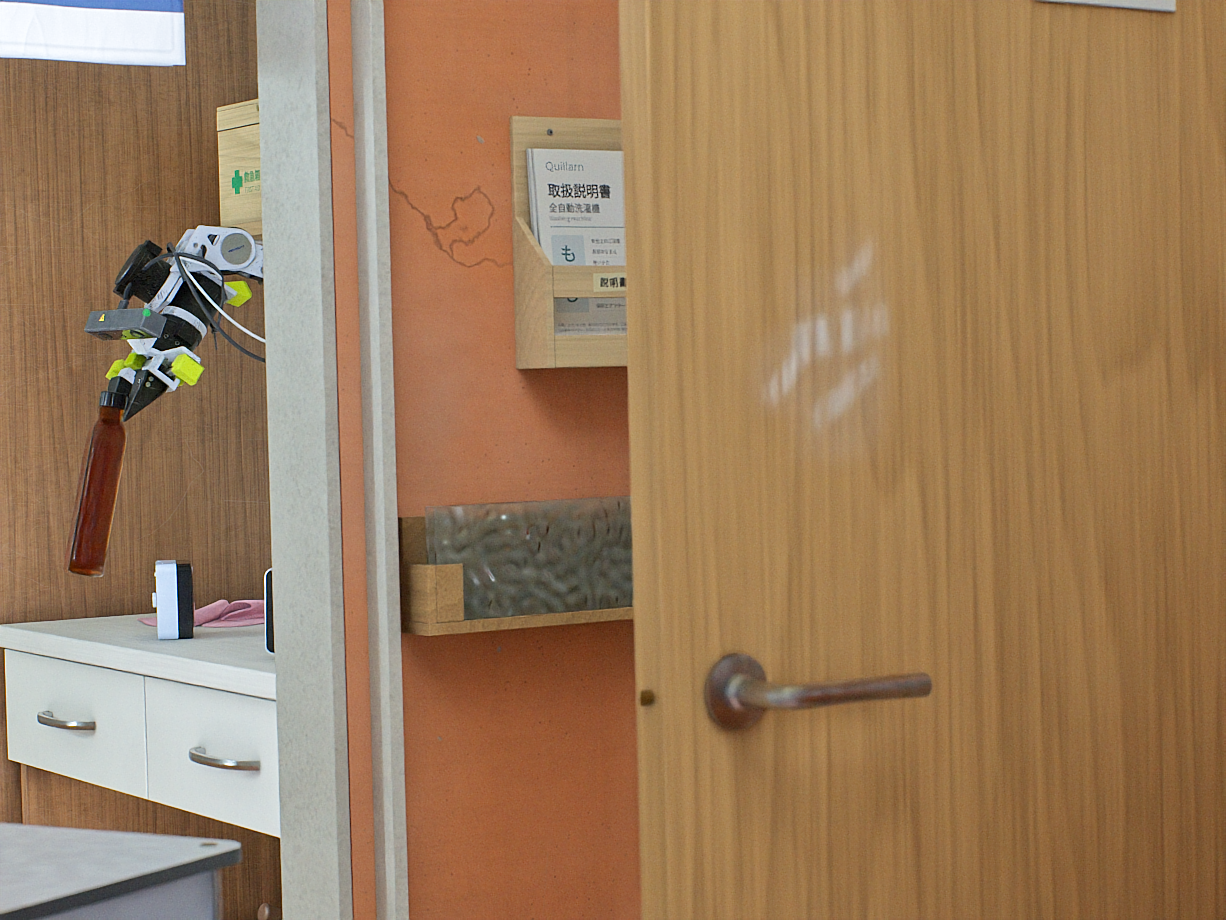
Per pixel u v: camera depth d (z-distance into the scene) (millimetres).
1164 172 1919
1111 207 1889
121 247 3622
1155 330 1916
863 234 1757
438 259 2628
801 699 1653
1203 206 1943
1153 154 1913
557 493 2706
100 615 3612
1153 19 1912
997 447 1828
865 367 1759
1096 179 1880
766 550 1713
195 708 3003
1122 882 1902
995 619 1828
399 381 2606
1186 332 1934
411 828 2618
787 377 1721
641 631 1683
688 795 1679
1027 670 1846
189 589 3215
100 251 3606
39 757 3403
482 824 2663
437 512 2576
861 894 1762
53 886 1492
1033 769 1850
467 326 2647
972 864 1818
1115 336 1892
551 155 2676
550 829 2706
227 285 3194
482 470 2658
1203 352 1945
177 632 3214
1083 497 1876
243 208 3488
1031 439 1846
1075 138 1868
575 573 2663
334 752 2573
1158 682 1921
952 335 1803
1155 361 1916
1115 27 1890
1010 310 1834
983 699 1823
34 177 3554
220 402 3705
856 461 1755
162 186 3654
